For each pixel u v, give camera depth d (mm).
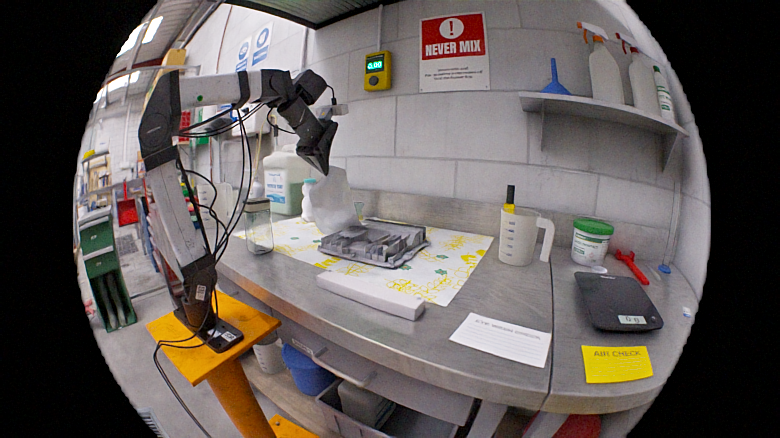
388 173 947
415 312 350
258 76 392
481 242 712
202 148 1844
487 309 378
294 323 483
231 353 349
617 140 532
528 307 374
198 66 1682
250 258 549
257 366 1007
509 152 720
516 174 722
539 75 618
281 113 475
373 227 684
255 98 411
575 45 524
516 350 274
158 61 2918
